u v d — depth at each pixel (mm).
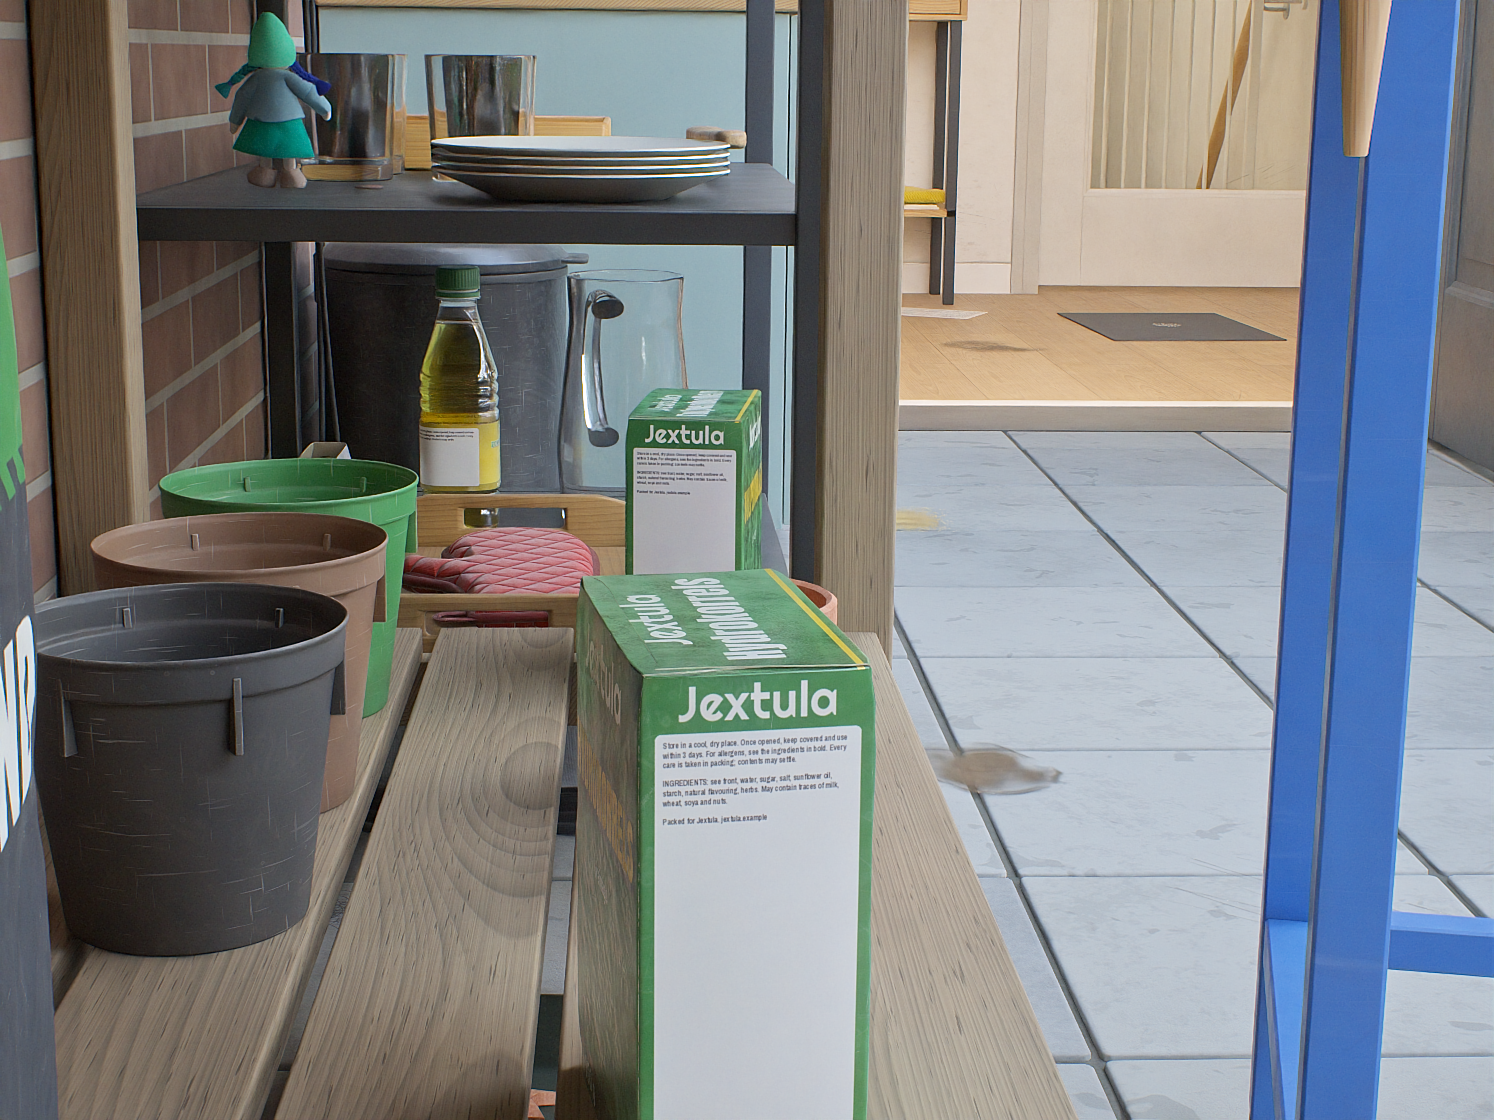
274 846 875
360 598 1020
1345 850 795
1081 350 4516
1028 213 5552
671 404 1249
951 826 1028
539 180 1459
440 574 1648
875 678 1272
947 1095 761
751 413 1233
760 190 1653
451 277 1889
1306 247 1094
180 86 1711
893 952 883
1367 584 774
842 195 1318
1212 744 1922
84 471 1330
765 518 2016
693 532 1208
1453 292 3327
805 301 1425
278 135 1575
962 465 3225
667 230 1414
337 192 1569
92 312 1311
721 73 2460
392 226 1405
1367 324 757
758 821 640
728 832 639
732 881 643
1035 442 3429
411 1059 784
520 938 892
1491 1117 1246
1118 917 1530
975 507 2924
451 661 1297
